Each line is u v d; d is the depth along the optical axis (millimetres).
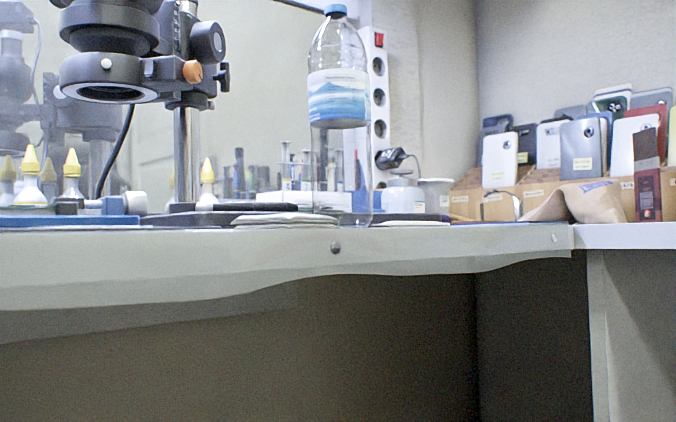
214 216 446
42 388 792
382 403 1202
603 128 1116
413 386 1265
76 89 587
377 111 1159
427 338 1302
